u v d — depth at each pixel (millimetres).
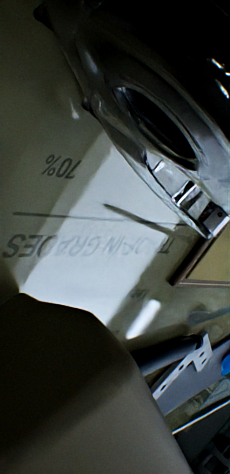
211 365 550
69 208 215
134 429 176
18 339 197
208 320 453
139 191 245
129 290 302
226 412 2869
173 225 292
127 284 296
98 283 271
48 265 229
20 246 207
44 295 241
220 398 794
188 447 2947
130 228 260
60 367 179
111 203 234
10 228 196
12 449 155
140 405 177
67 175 201
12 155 175
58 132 183
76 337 189
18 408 168
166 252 307
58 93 172
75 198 214
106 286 279
